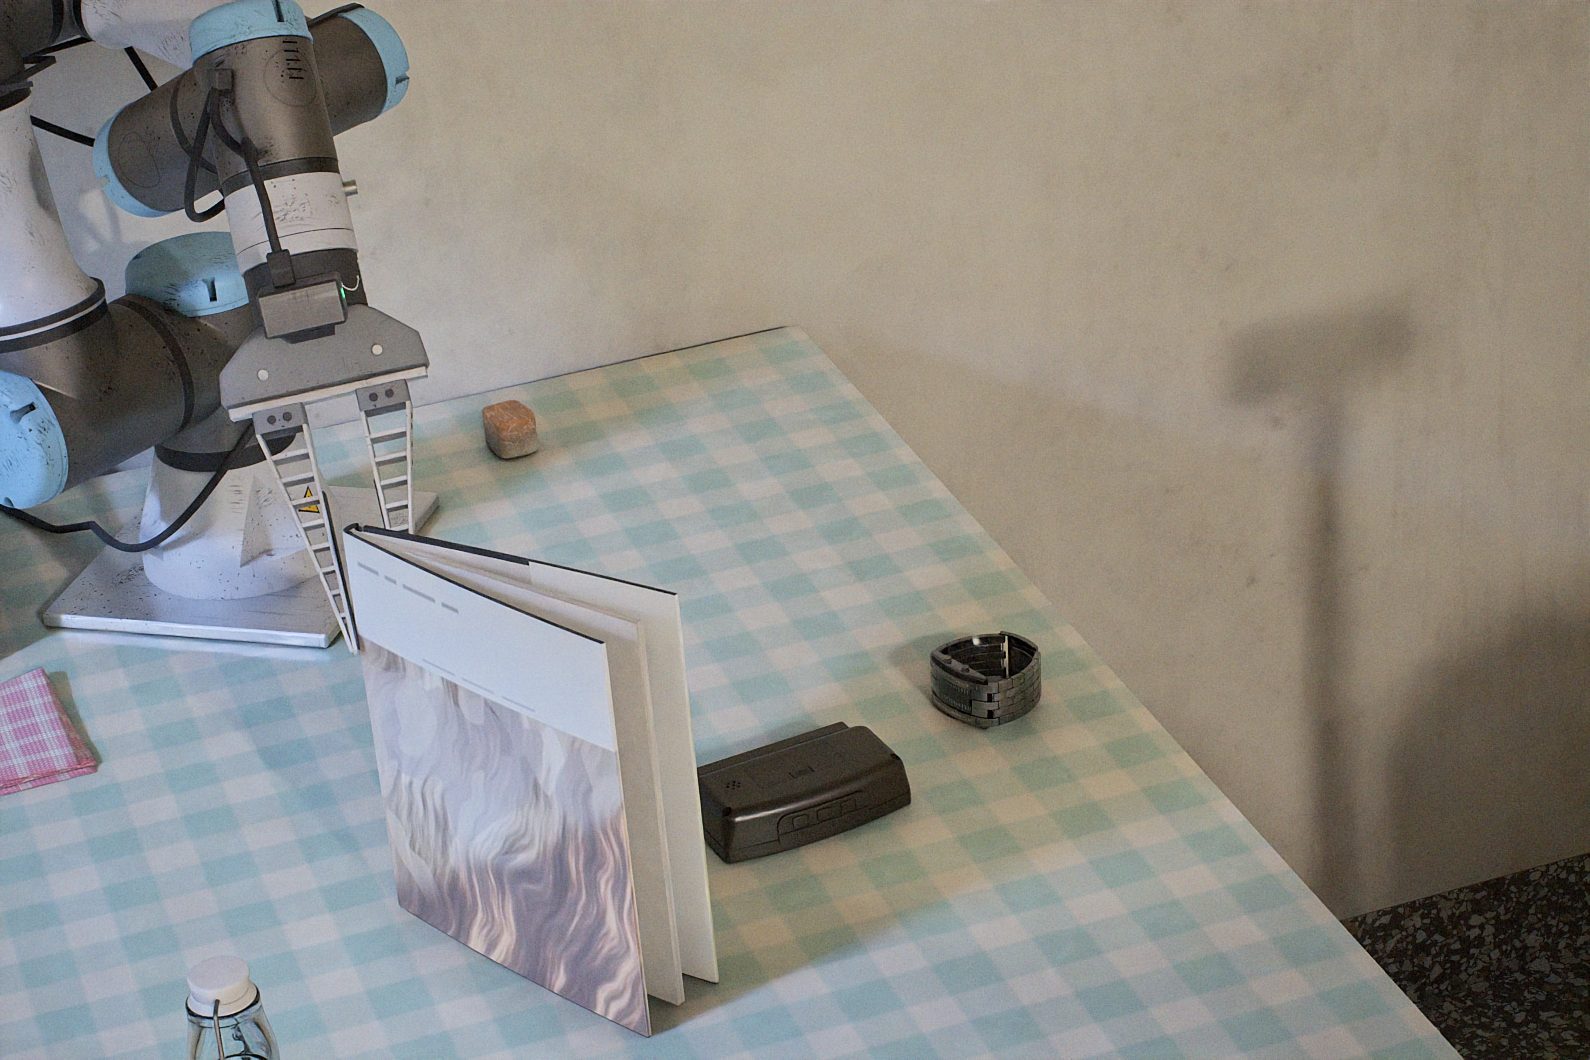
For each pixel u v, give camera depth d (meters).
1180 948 1.920
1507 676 3.034
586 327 2.620
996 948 1.933
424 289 2.566
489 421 2.487
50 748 2.178
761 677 2.203
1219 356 2.809
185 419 2.259
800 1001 1.904
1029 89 2.659
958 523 2.357
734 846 2.019
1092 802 2.052
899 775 2.051
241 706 2.221
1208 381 2.815
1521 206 2.845
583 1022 1.903
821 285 2.669
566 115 2.547
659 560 2.344
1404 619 2.974
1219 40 2.695
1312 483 2.887
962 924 1.955
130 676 2.264
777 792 2.028
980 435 2.767
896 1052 1.859
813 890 1.995
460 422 2.546
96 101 2.431
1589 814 3.126
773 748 2.077
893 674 2.194
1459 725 3.038
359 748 2.166
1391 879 3.083
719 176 2.606
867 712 2.157
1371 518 2.921
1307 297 2.814
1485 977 3.162
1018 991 1.897
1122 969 1.907
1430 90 2.773
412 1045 1.897
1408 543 2.943
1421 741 3.032
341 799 2.117
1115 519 2.839
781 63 2.585
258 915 2.016
